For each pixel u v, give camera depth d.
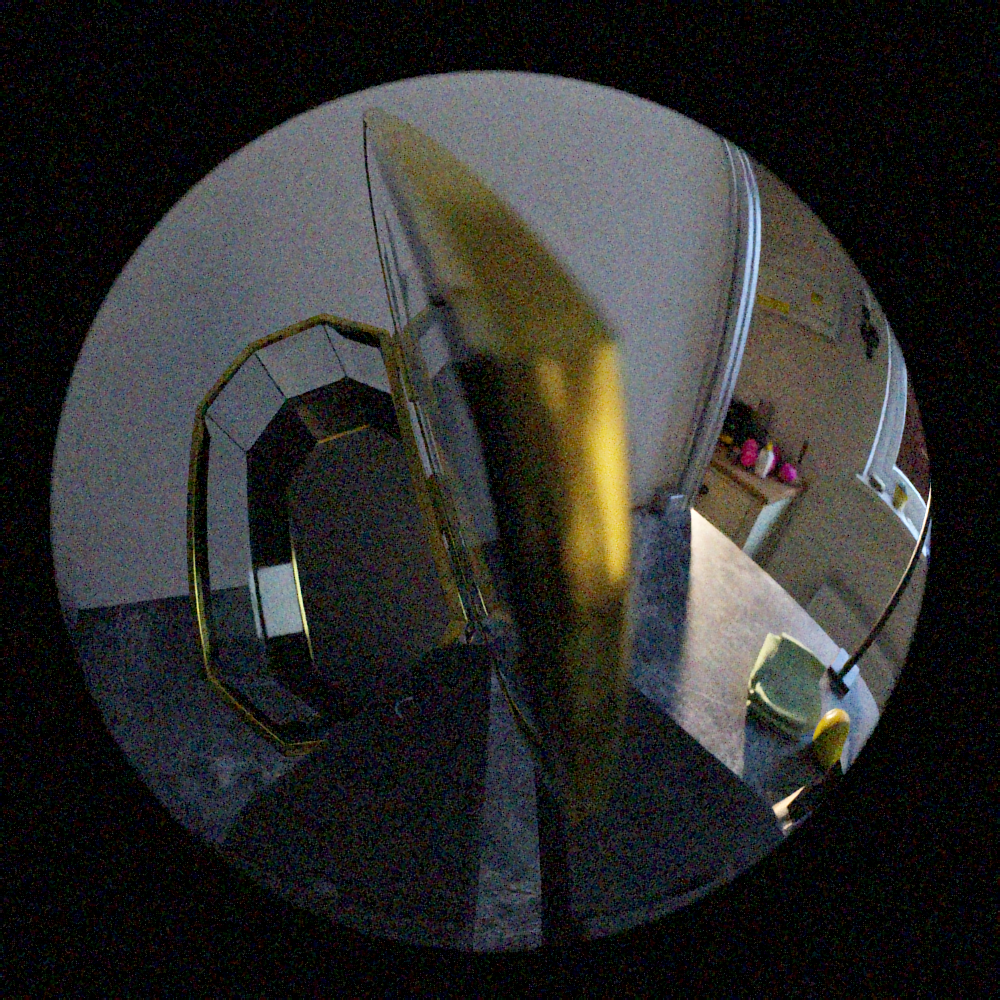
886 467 0.790
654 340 0.444
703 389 0.523
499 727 0.302
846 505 0.928
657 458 0.576
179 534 0.325
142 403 0.238
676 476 0.614
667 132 0.247
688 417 0.555
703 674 0.352
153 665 0.272
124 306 0.170
